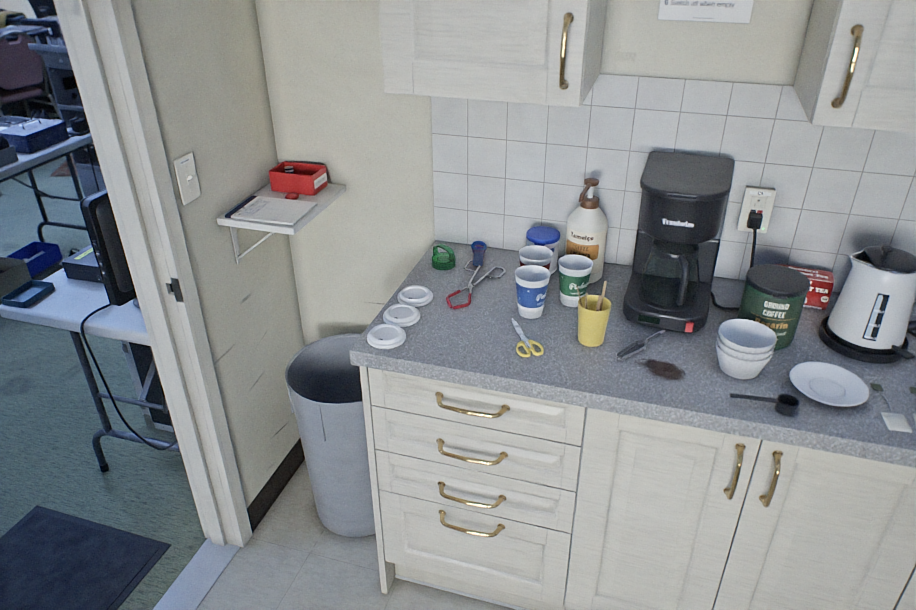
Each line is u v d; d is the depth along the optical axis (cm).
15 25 599.4
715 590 168.1
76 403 286.7
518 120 182.5
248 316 208.3
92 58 146.1
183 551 222.5
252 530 228.8
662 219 152.2
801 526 151.3
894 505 142.6
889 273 146.0
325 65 191.5
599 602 182.6
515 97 147.4
